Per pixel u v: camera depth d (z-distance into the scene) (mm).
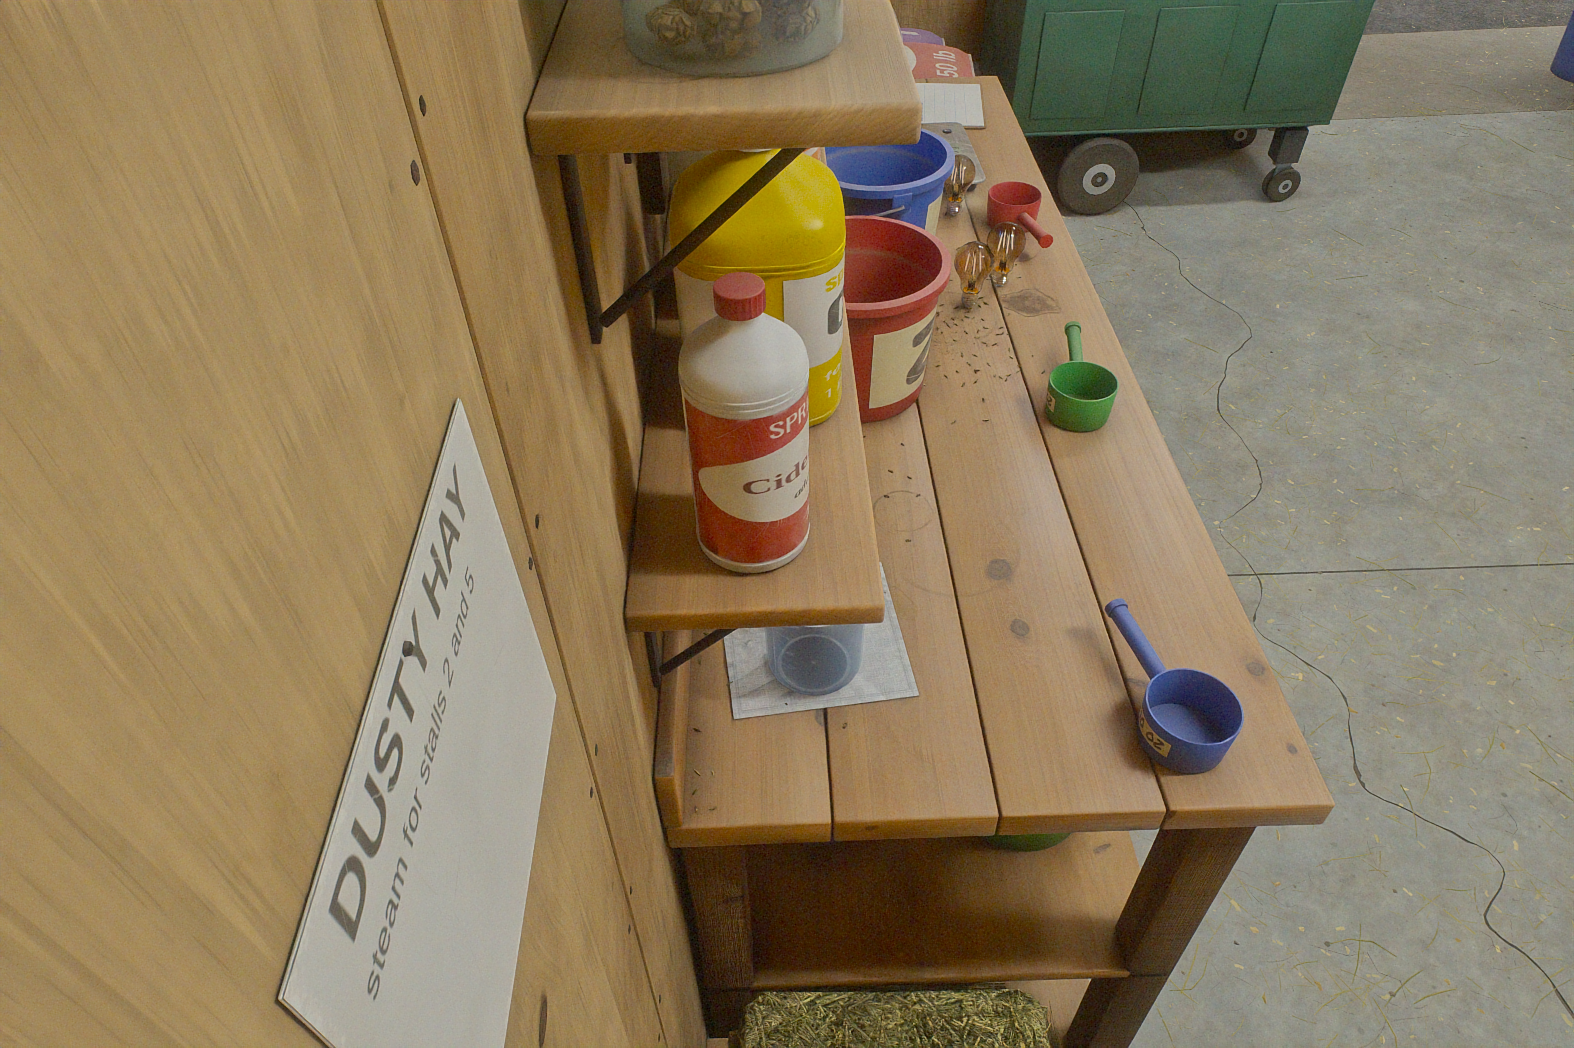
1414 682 2187
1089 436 1385
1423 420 2812
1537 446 2726
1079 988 1645
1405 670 2209
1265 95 3376
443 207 382
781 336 692
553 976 515
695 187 813
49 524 170
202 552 214
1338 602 2349
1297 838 1934
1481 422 2801
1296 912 1832
